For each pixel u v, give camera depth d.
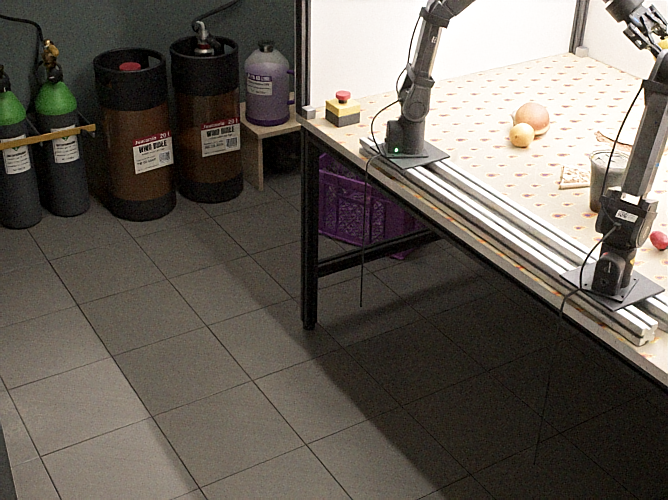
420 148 2.220
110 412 2.554
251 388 2.650
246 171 3.709
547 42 2.930
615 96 2.689
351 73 2.586
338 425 2.528
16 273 3.129
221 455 2.423
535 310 3.005
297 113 2.542
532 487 2.347
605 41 2.892
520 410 2.593
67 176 3.363
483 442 2.482
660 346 1.684
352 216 3.277
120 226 3.406
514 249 1.922
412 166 2.180
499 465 2.410
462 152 2.354
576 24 2.945
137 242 3.314
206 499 2.295
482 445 2.472
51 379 2.667
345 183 3.227
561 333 2.902
